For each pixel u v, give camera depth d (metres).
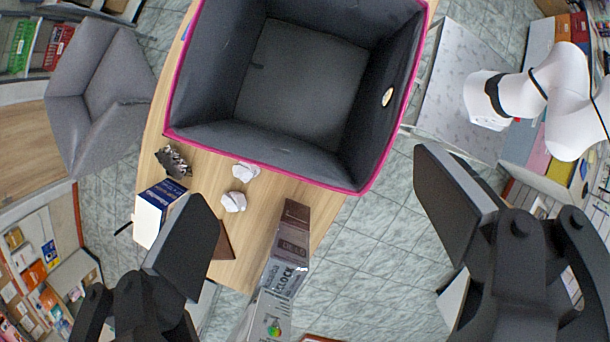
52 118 0.713
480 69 0.477
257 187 0.563
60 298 1.107
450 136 0.547
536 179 0.931
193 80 0.268
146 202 0.433
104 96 0.886
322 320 1.950
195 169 0.556
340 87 0.471
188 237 0.067
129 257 1.868
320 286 1.797
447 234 0.052
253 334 0.253
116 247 1.846
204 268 0.070
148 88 0.958
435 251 1.661
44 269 1.076
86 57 0.715
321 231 0.593
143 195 0.442
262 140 0.369
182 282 0.057
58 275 1.294
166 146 0.493
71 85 0.752
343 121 0.491
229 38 0.315
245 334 0.266
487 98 0.419
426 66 1.240
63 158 0.777
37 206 1.041
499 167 1.411
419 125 0.545
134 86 0.913
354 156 0.347
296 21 0.408
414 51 0.217
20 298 0.593
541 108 0.281
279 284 0.346
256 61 0.461
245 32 0.357
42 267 1.046
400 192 1.512
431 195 0.061
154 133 0.530
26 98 0.650
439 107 0.525
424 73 1.256
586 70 0.113
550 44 0.701
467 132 0.539
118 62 0.853
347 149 0.408
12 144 0.637
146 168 0.562
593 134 0.122
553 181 0.714
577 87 0.141
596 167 0.500
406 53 0.240
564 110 0.178
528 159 0.948
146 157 0.551
